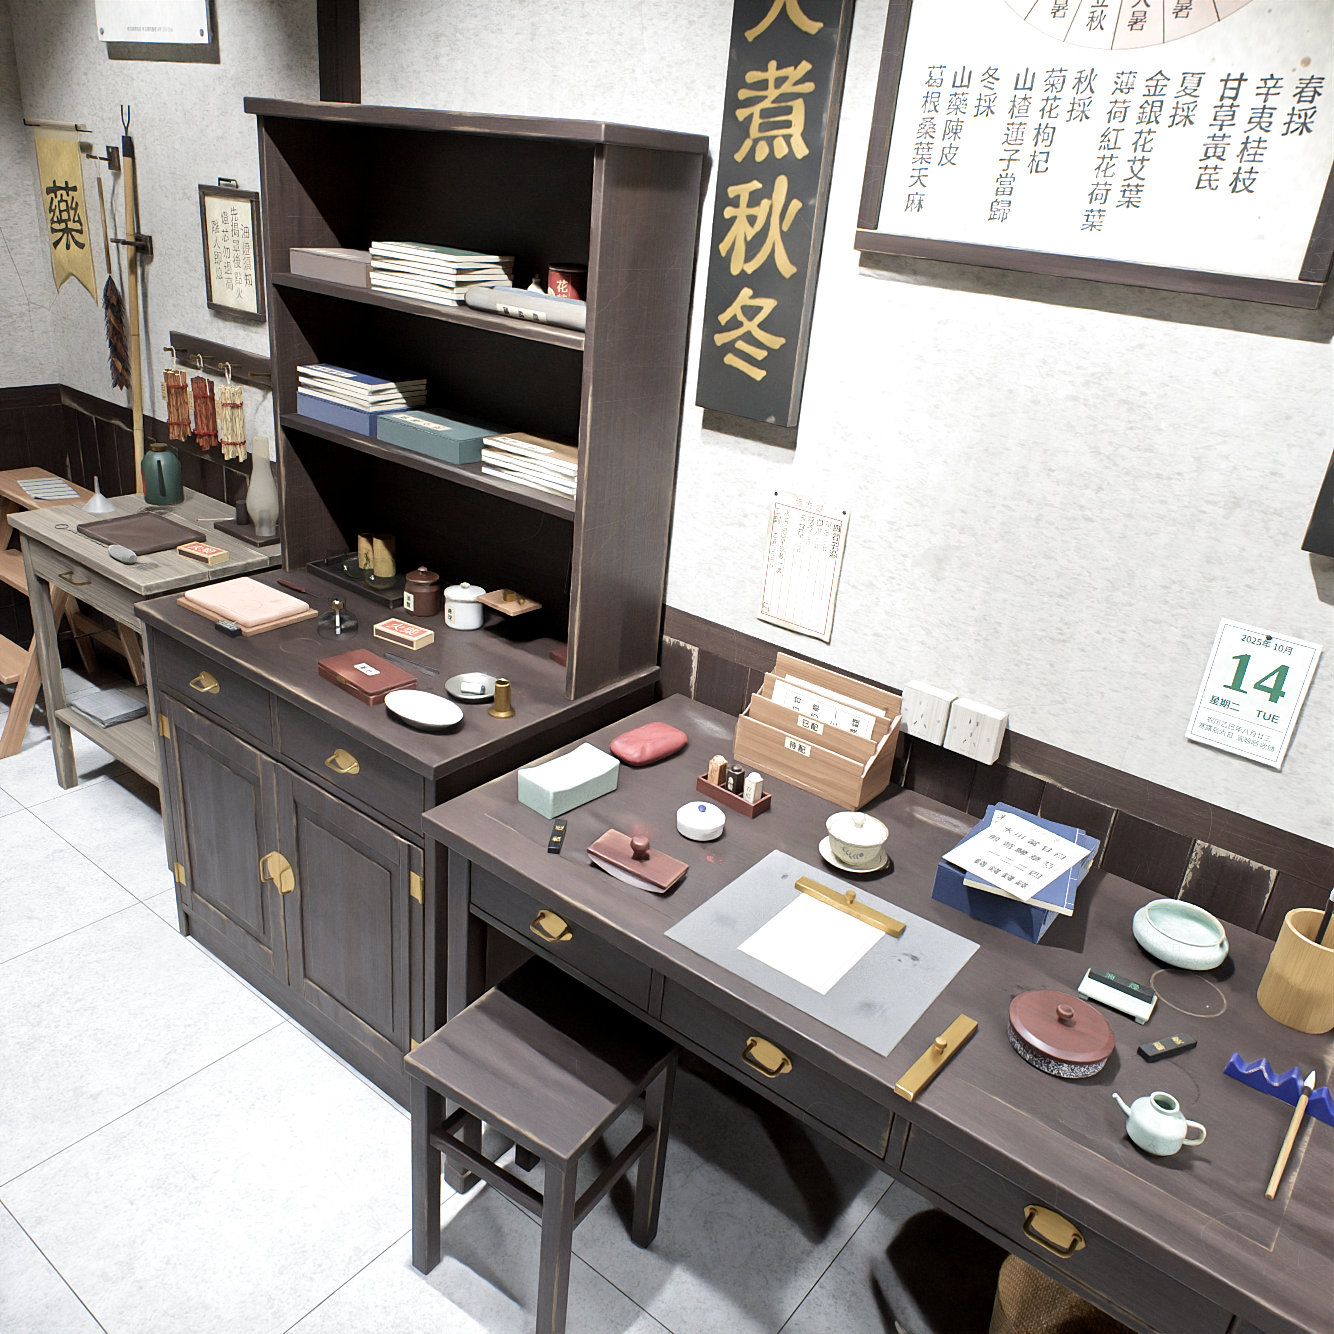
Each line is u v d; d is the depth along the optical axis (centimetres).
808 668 197.0
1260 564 152.9
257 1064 229.7
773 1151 220.8
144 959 255.4
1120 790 174.0
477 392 233.9
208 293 287.2
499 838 170.2
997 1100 129.7
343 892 211.2
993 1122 126.5
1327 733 153.4
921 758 194.9
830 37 166.3
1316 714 153.6
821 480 192.0
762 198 180.4
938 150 163.3
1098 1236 122.0
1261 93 137.2
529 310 192.3
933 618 185.9
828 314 182.7
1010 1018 137.9
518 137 190.0
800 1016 139.8
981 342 168.4
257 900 234.2
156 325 309.9
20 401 347.2
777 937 153.5
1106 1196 118.4
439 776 182.3
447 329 234.3
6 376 341.8
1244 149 139.9
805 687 194.7
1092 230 153.3
